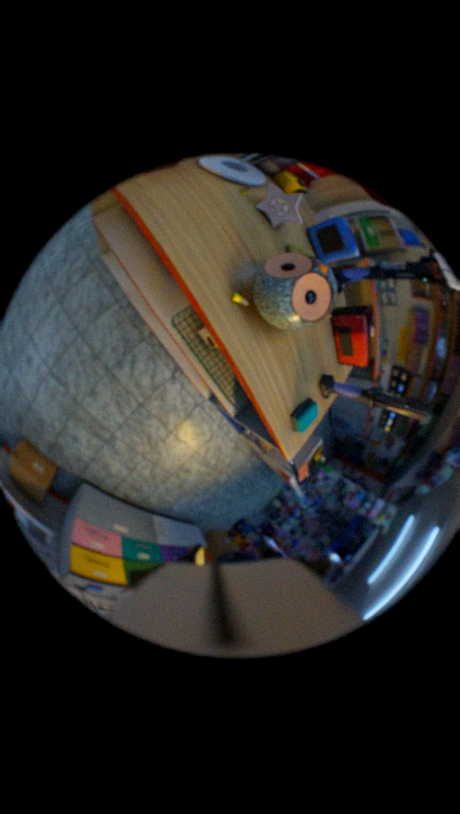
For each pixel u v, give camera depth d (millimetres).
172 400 1065
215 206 117
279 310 169
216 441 1416
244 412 768
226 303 204
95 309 561
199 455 1352
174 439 1163
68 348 529
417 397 1334
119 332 709
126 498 1016
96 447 794
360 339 344
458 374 502
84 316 532
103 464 847
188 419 1186
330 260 252
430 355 875
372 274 227
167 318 465
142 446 1016
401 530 991
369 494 2153
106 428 819
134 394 889
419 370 1126
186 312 450
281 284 143
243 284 206
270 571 53
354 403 2051
